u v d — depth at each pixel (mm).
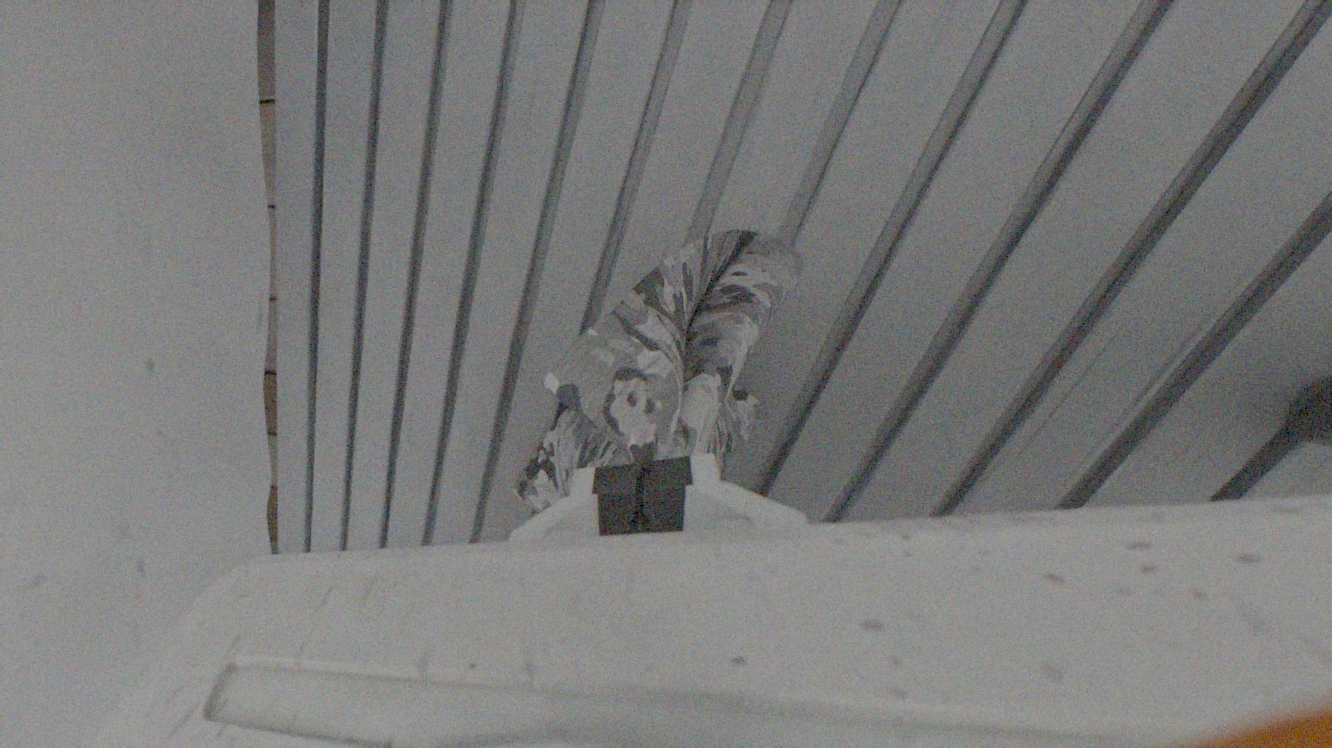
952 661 55
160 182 320
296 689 91
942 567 64
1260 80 201
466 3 295
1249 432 230
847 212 259
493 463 415
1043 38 213
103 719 433
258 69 1159
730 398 293
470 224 341
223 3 326
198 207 349
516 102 303
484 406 388
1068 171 224
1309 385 217
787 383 298
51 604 356
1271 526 55
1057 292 238
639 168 298
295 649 96
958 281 251
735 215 279
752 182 271
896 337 269
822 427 299
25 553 323
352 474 474
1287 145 198
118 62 283
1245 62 195
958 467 279
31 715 366
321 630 98
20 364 289
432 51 312
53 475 325
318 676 92
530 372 362
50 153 264
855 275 267
